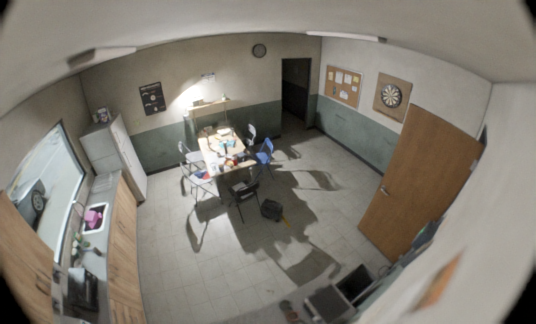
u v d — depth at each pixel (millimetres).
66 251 914
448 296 187
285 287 1879
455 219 683
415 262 890
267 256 2284
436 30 373
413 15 327
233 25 1363
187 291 1749
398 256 1810
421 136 1400
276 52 3738
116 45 846
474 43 251
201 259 2197
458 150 1028
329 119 4734
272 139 4897
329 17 786
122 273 1371
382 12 423
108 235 1445
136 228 2489
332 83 4223
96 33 344
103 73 2270
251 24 1387
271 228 2691
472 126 1522
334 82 4151
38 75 328
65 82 1539
